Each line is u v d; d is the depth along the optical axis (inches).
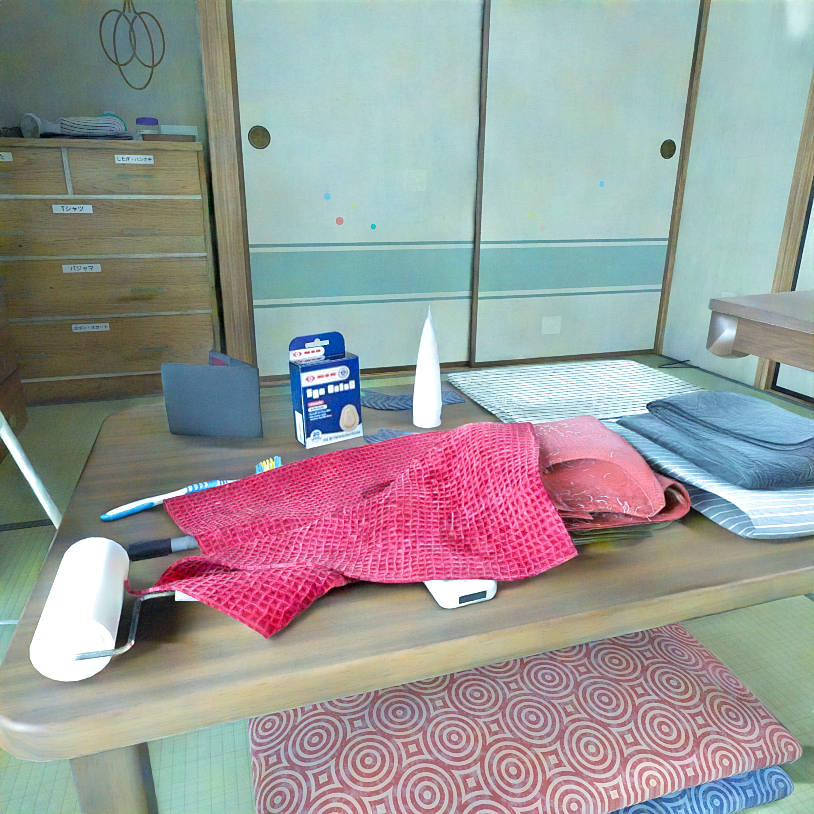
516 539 20.22
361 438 32.05
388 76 81.85
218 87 75.26
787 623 39.72
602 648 30.53
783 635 38.63
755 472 23.74
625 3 86.91
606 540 22.64
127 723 15.20
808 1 76.12
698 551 22.07
